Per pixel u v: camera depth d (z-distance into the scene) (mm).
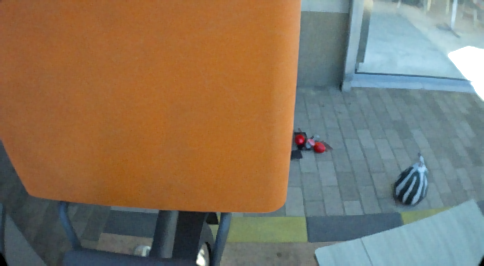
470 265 503
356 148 1947
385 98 2387
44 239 1418
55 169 436
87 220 1544
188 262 439
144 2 290
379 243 601
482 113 2214
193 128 379
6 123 387
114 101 360
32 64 330
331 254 592
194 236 741
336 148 1953
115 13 296
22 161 433
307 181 1749
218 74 335
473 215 617
